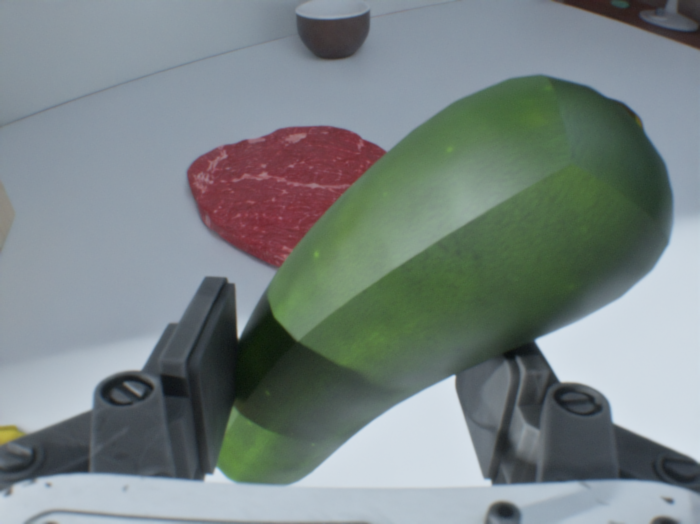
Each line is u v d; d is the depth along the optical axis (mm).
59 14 581
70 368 310
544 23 882
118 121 588
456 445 273
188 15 693
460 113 82
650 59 757
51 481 55
